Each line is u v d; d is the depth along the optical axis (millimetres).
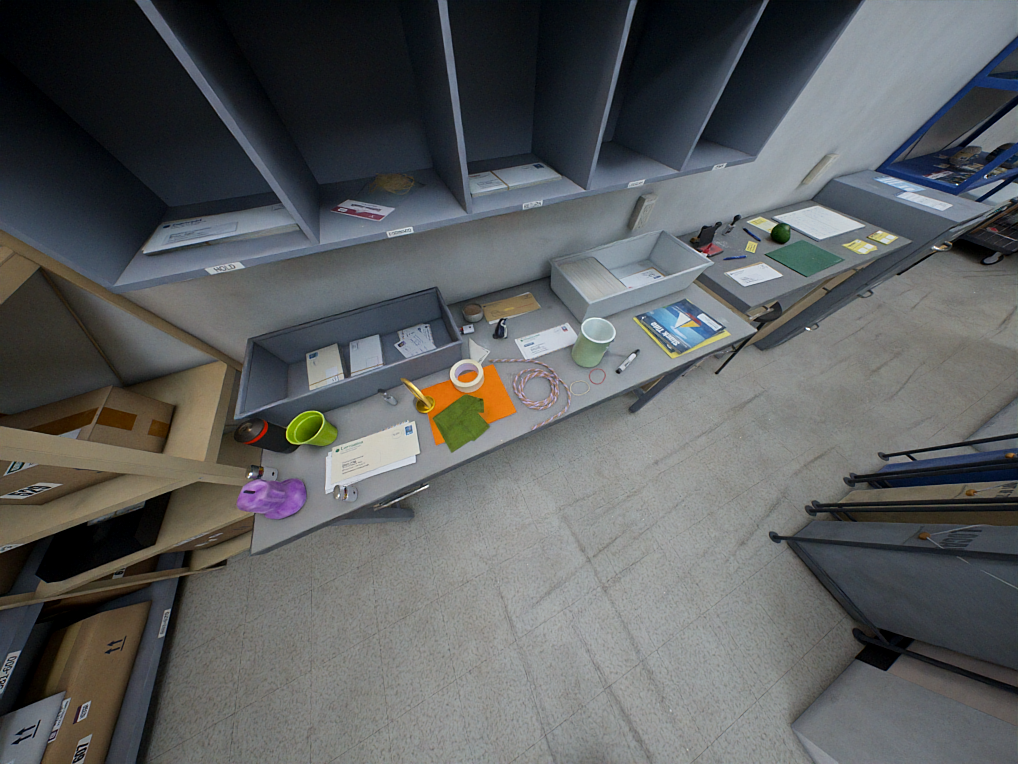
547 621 1119
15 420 521
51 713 783
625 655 1061
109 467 459
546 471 1477
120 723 883
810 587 1188
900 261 1290
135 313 574
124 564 789
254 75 401
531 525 1324
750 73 611
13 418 524
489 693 1001
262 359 711
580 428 1628
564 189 534
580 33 417
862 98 1014
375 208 477
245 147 299
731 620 1123
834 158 1204
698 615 1132
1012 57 1203
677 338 859
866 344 2041
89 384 680
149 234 424
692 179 984
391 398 702
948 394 1781
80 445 424
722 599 1162
